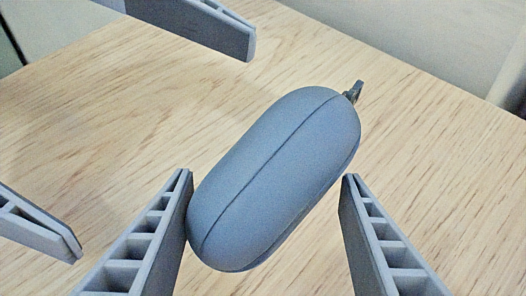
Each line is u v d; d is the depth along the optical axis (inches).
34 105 10.49
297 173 4.04
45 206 8.53
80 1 28.08
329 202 8.50
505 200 8.47
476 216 8.24
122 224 8.23
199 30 6.44
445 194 8.59
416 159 9.20
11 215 3.86
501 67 10.49
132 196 8.66
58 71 11.36
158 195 4.40
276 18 12.90
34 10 37.41
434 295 3.28
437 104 10.32
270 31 12.46
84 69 11.40
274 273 7.53
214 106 10.39
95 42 12.20
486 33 10.25
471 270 7.51
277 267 7.60
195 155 9.36
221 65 11.44
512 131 9.71
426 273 3.38
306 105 4.20
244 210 3.94
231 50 6.41
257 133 4.21
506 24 9.77
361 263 3.90
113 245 3.61
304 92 4.39
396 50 12.46
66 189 8.80
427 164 9.11
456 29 10.75
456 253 7.74
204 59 11.62
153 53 11.82
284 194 4.03
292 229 4.91
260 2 13.51
